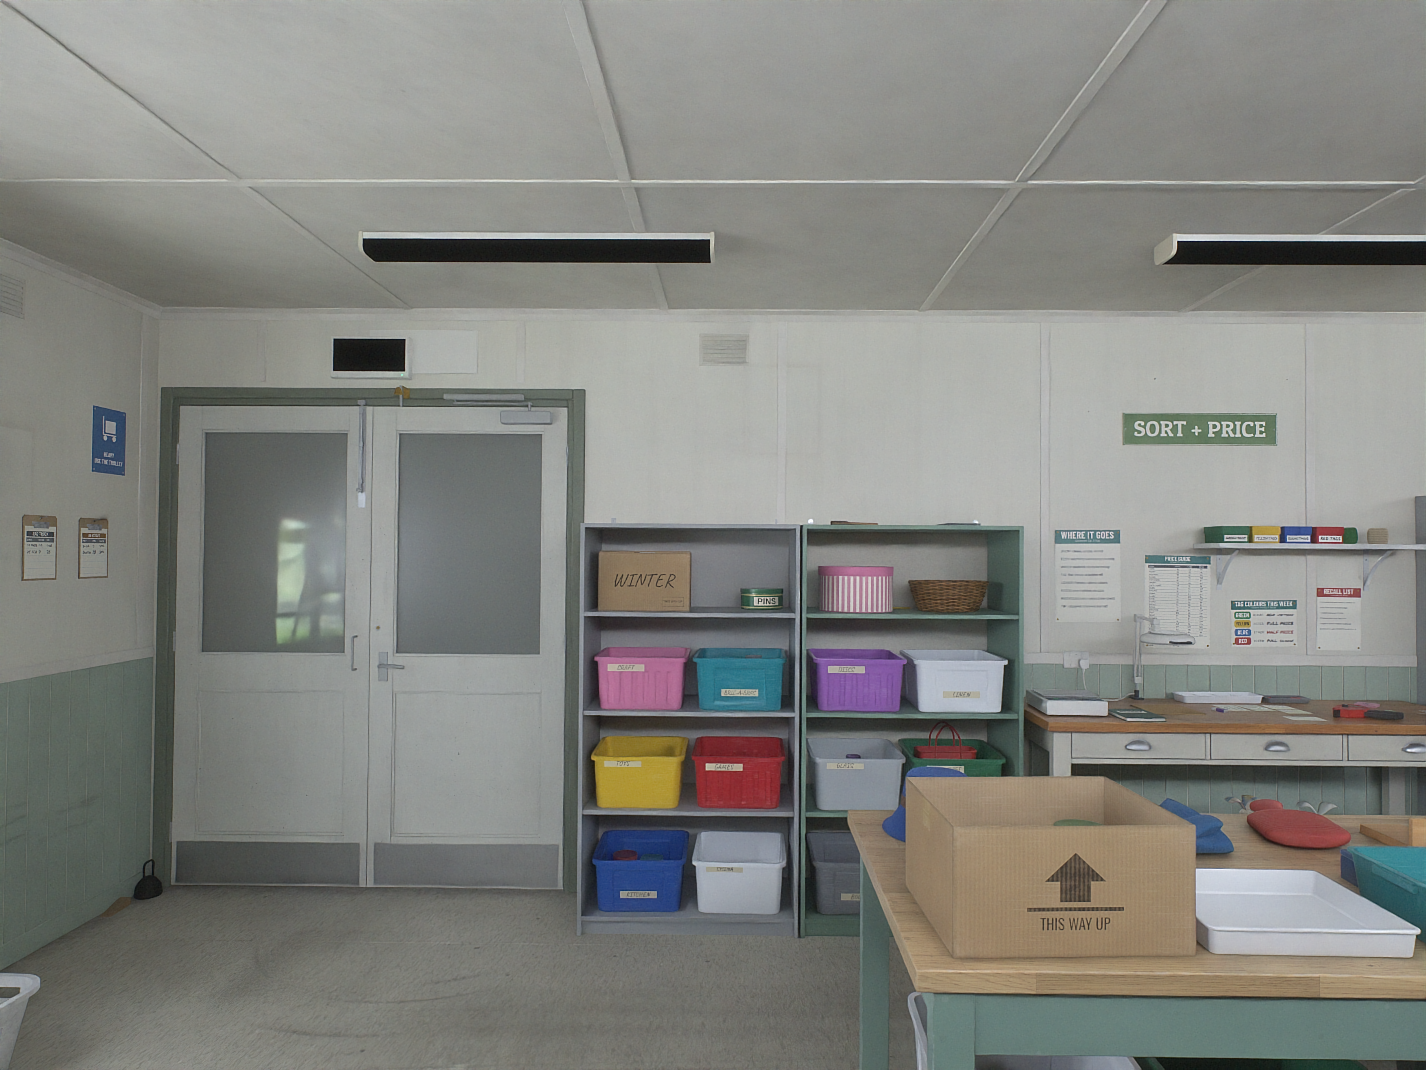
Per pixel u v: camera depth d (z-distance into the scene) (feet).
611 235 9.896
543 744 13.082
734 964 10.750
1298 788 12.946
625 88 6.860
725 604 13.063
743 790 11.695
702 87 6.837
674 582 11.905
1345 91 6.832
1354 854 5.542
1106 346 13.102
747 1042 9.035
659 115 7.279
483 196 8.960
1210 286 11.775
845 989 10.151
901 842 6.773
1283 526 12.444
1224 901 5.622
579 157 8.062
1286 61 6.424
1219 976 4.675
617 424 13.163
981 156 7.986
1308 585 12.986
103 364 12.109
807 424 13.131
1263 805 7.430
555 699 13.092
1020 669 11.524
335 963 10.706
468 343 13.195
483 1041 9.021
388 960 10.794
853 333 13.148
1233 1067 7.167
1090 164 8.134
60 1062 8.601
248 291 12.300
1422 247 9.781
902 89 6.847
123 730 12.533
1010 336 13.121
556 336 13.197
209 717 13.187
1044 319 13.077
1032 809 5.929
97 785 12.030
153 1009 9.605
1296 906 5.549
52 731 11.232
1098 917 4.856
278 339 13.243
